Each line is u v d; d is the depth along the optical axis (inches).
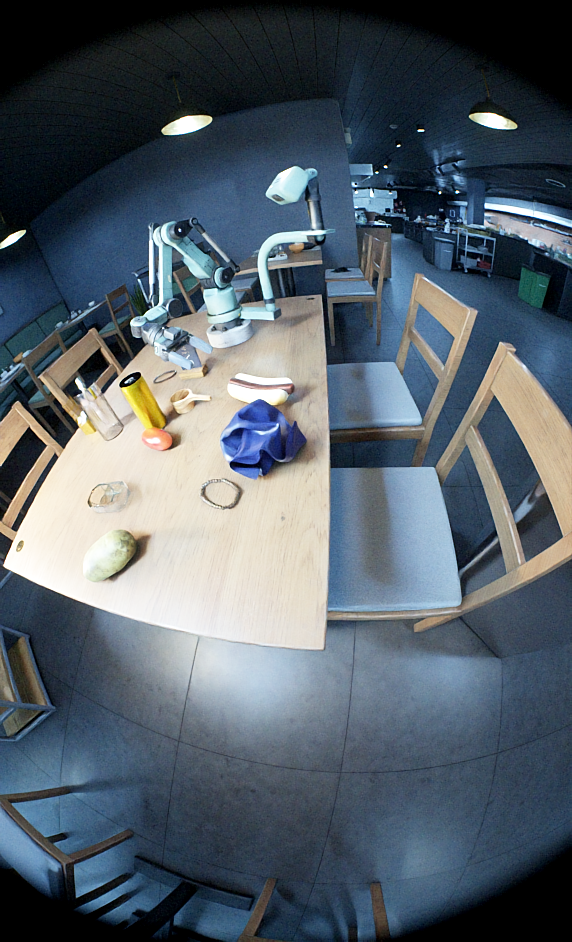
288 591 12.83
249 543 14.81
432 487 26.87
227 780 23.10
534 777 10.97
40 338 103.01
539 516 15.33
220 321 28.43
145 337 21.18
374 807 17.45
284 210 80.90
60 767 21.37
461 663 28.18
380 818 15.89
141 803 19.38
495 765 15.95
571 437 9.95
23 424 29.54
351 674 31.33
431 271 146.93
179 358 20.48
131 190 70.05
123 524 17.07
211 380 26.20
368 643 33.59
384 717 26.41
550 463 11.85
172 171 65.09
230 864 11.95
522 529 17.42
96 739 26.64
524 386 14.08
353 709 28.10
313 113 42.03
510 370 15.50
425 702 26.26
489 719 21.35
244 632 11.88
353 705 28.47
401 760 21.62
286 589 12.91
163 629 39.32
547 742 14.16
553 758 11.46
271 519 15.51
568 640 14.30
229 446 17.78
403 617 21.36
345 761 23.34
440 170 109.97
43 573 15.47
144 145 51.77
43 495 20.82
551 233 140.31
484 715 22.06
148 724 29.14
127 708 30.80
